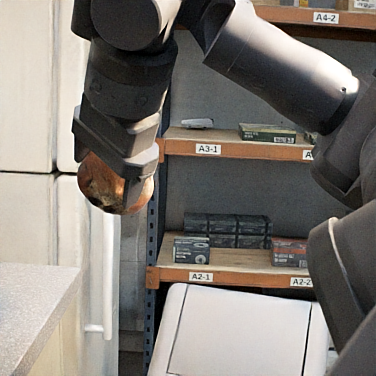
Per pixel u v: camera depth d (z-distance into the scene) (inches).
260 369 39.13
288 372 38.64
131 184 23.83
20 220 42.03
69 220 41.89
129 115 20.95
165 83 20.82
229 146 70.43
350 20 66.66
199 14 20.44
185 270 74.05
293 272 74.19
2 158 41.07
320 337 39.58
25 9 38.74
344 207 91.96
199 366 40.07
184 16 20.73
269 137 71.91
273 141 72.00
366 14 66.44
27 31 39.06
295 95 18.69
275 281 73.98
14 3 38.67
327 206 92.02
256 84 18.98
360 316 7.76
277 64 18.41
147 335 76.14
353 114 18.46
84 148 25.94
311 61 18.54
